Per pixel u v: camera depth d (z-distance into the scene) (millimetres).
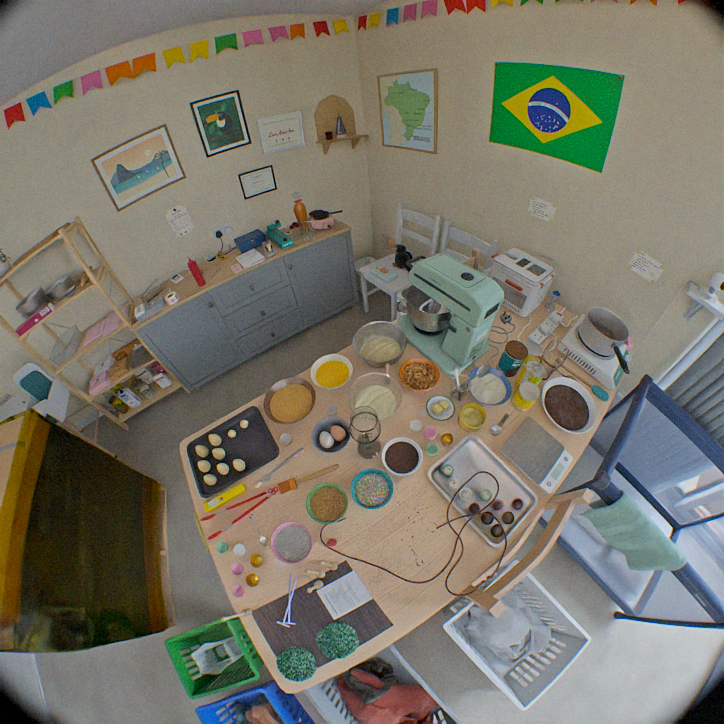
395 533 618
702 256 493
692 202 448
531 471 651
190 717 450
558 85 620
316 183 1844
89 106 694
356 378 977
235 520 644
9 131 456
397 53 1068
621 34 294
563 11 375
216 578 1043
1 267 701
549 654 607
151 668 611
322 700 524
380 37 1052
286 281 1755
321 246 1739
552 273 1009
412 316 969
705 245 467
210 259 1666
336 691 646
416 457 722
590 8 297
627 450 1035
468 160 1232
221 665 705
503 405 834
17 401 1168
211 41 825
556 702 407
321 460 781
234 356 1878
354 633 440
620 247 800
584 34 393
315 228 1768
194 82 952
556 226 1029
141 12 413
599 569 753
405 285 1811
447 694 585
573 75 544
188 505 1328
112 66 623
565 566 896
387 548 593
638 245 723
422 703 527
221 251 1657
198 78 947
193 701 526
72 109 641
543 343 989
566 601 770
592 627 625
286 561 547
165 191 1280
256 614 478
